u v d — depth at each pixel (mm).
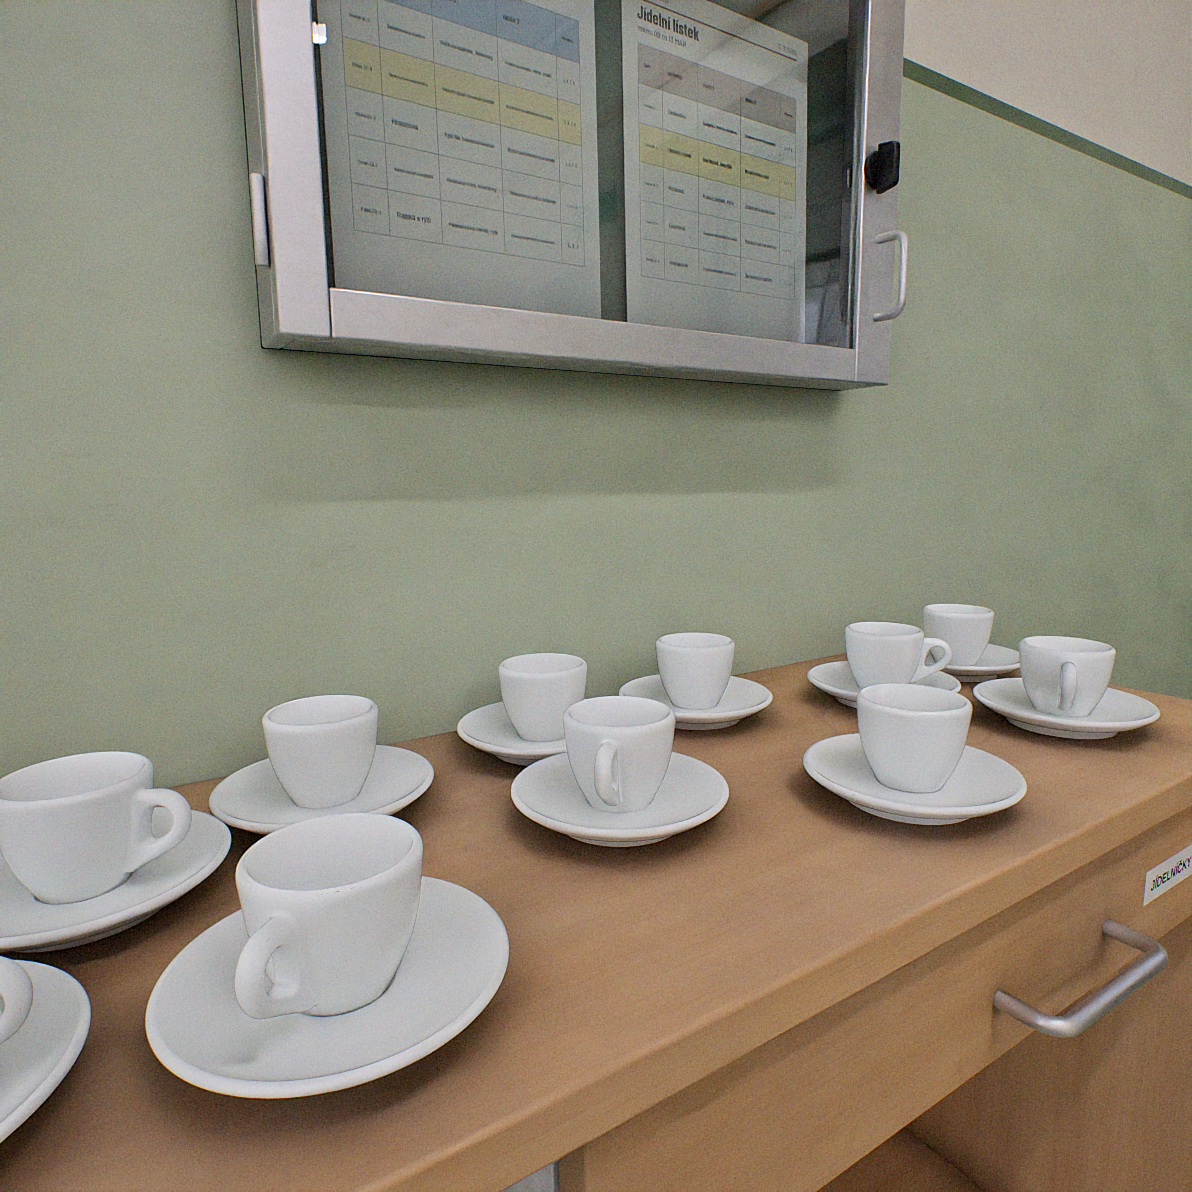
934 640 649
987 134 887
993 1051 422
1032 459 1021
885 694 489
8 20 417
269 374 508
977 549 977
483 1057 265
